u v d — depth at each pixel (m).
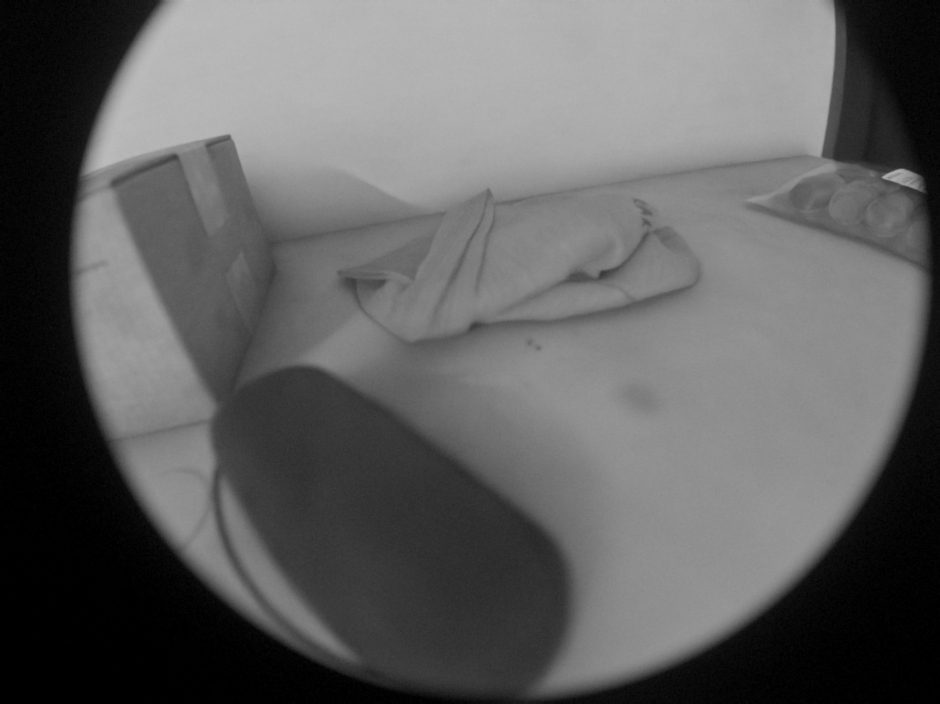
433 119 0.425
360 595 0.078
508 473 0.147
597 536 0.122
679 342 0.209
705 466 0.140
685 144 0.536
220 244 0.230
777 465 0.135
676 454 0.147
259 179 0.395
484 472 0.149
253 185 0.396
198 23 0.316
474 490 0.106
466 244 0.276
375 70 0.387
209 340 0.187
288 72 0.362
